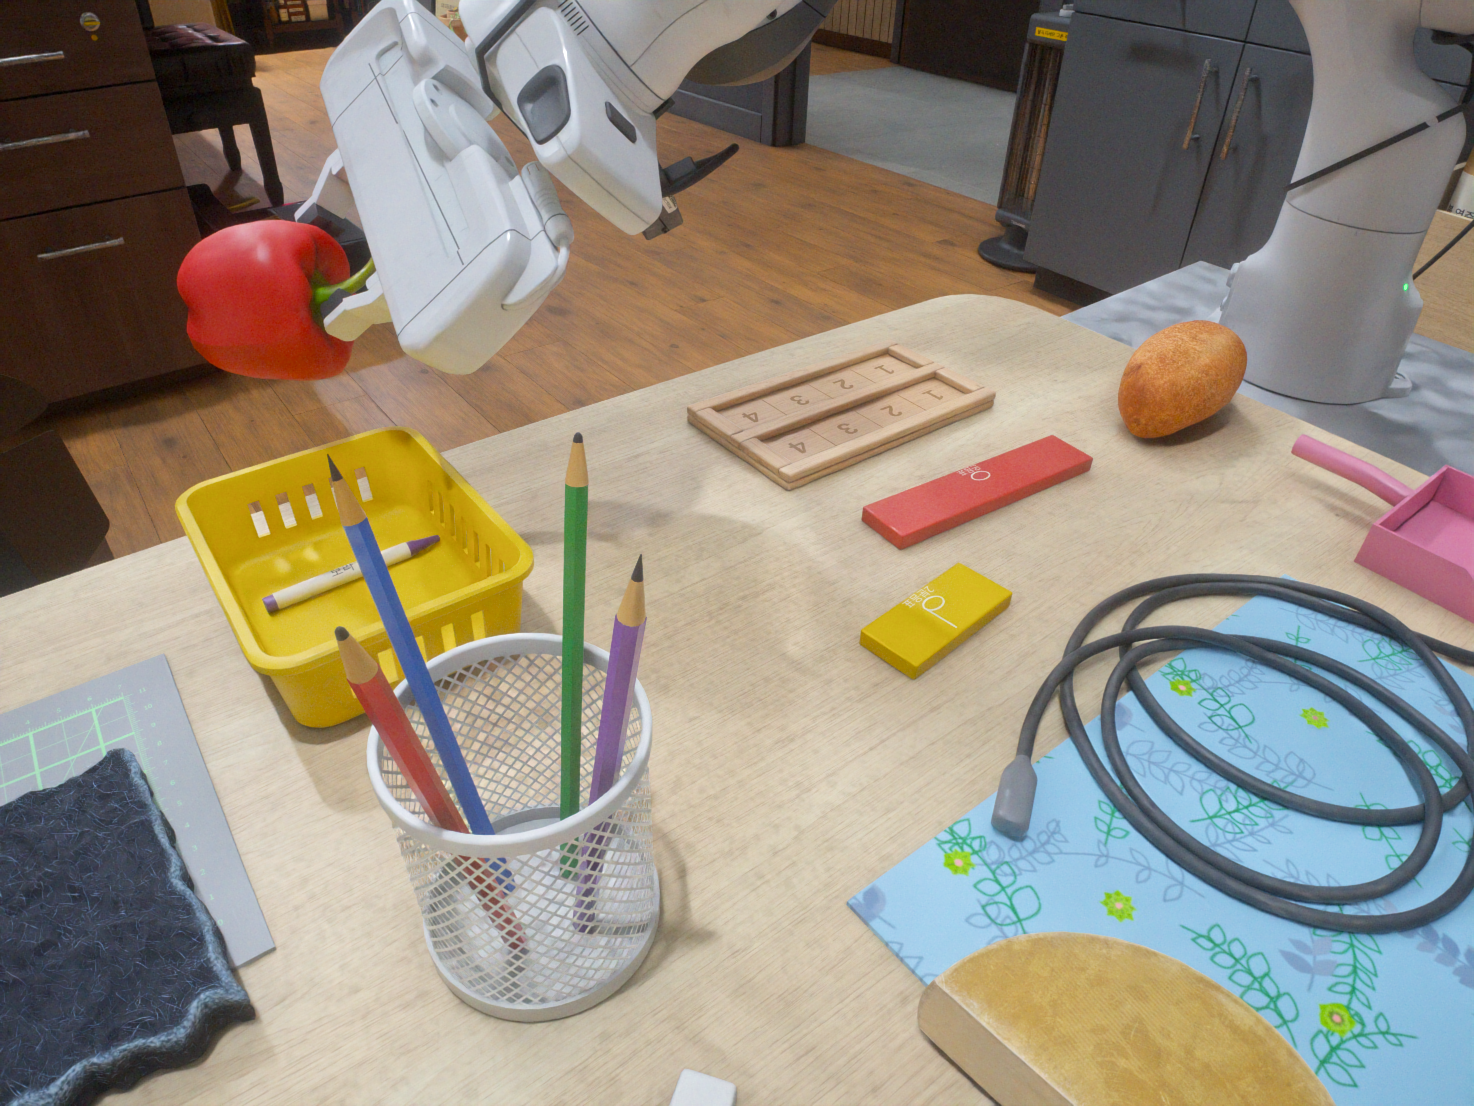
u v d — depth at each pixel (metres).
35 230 1.510
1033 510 0.545
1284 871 0.348
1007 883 0.343
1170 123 1.874
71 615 0.449
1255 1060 0.264
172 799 0.361
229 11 5.024
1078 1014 0.273
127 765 0.350
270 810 0.362
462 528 0.471
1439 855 0.354
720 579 0.486
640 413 0.624
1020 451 0.579
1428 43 1.474
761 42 0.481
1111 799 0.371
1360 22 0.637
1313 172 0.706
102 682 0.410
